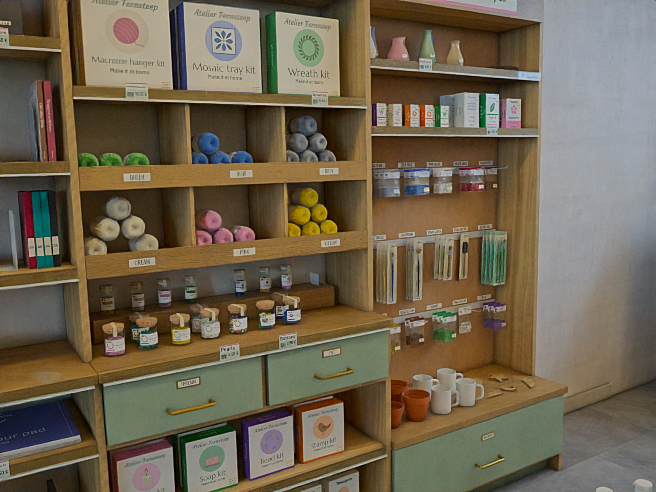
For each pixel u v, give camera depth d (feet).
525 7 8.448
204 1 6.886
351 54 7.177
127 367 5.511
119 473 5.786
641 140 11.605
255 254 6.481
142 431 5.628
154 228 6.851
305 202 6.950
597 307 11.401
